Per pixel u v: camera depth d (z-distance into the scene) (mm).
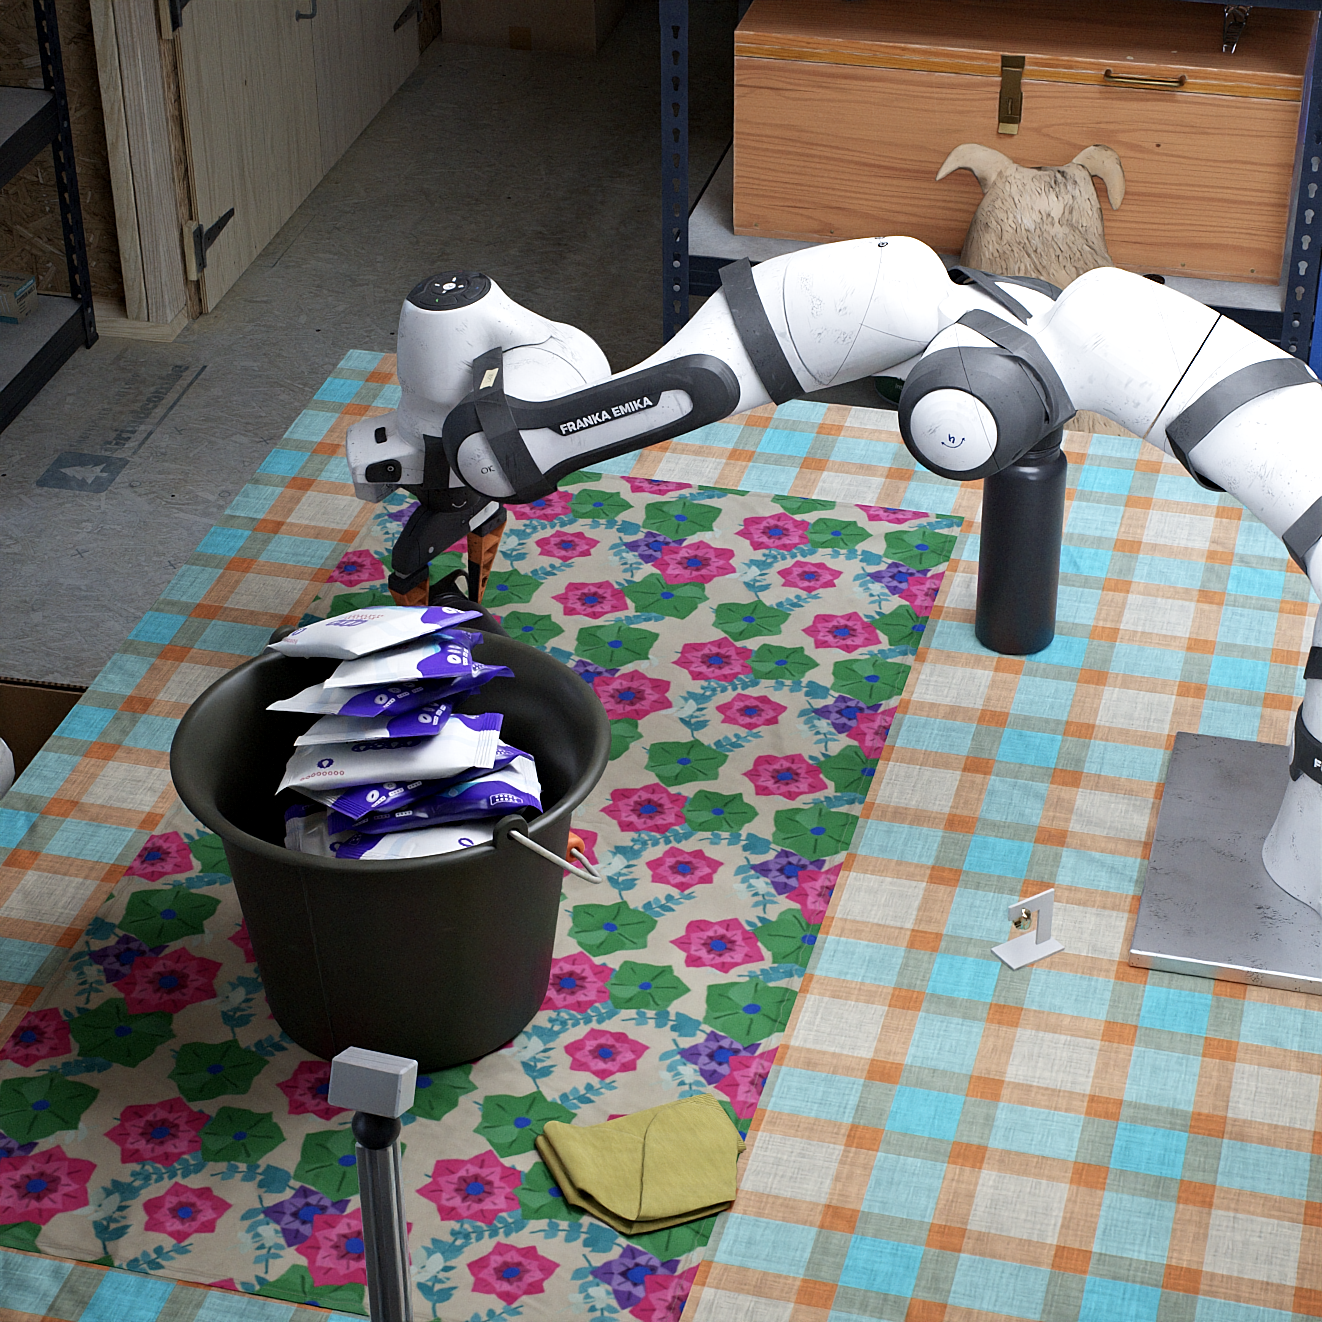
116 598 4427
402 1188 1697
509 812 2184
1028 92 4067
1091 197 3977
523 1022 2254
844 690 2656
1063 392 2219
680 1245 2069
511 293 5283
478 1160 2145
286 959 2178
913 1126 2171
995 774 2545
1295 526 2156
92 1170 2141
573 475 2992
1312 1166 2130
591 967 2329
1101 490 2955
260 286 5320
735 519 2914
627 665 2695
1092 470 2989
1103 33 4099
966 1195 2109
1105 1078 2213
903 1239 2073
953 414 2208
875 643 2721
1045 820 2488
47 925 2384
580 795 2118
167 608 2789
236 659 2713
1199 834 2441
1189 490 2953
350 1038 2202
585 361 2444
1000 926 2368
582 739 2200
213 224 5175
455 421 2384
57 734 2614
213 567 2851
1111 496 2945
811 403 3117
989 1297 2025
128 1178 2133
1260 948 2314
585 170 5735
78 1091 2213
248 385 4998
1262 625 2740
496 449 2364
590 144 5841
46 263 5200
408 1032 2190
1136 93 4030
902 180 4184
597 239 5470
